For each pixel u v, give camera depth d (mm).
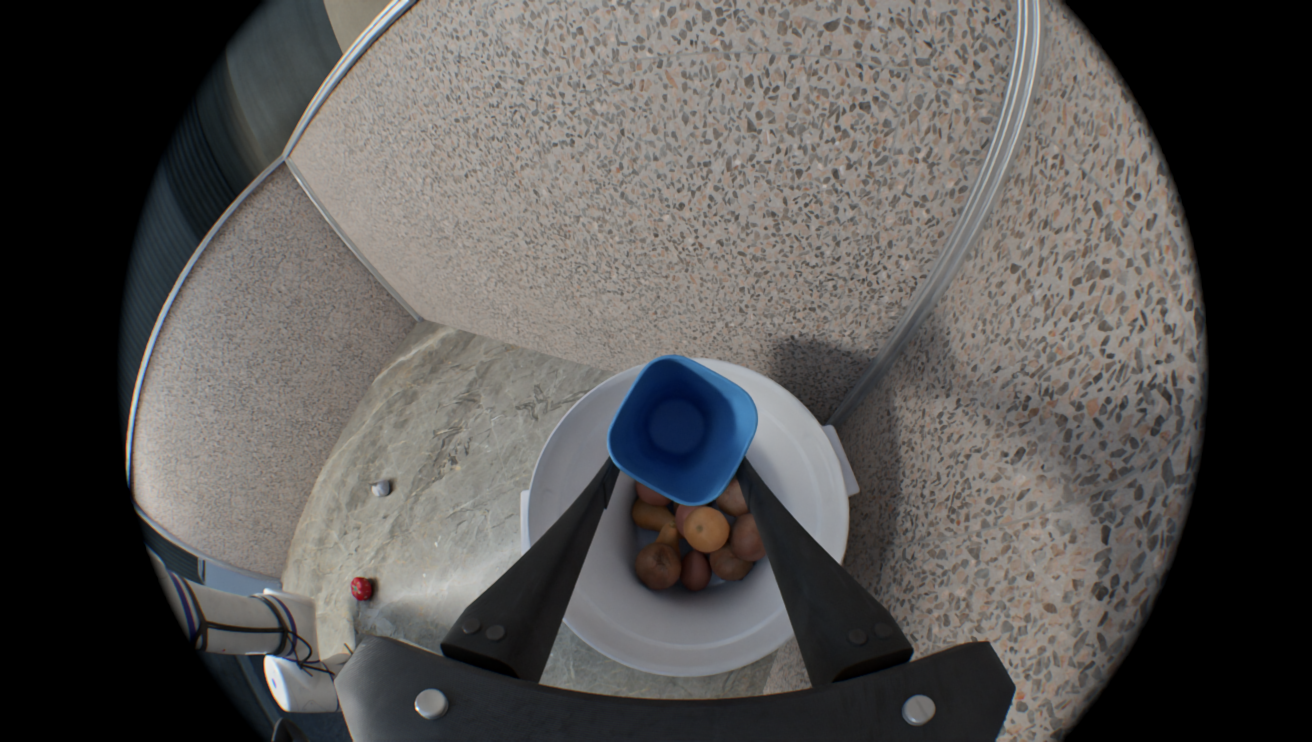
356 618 502
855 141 212
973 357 202
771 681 387
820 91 189
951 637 118
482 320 869
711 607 379
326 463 796
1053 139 80
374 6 204
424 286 827
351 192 521
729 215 331
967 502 166
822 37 151
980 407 181
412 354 1007
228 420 427
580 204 390
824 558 74
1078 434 80
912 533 226
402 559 601
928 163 193
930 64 127
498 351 933
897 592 209
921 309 299
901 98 162
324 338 754
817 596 61
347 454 804
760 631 239
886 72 151
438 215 506
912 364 325
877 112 182
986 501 146
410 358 997
